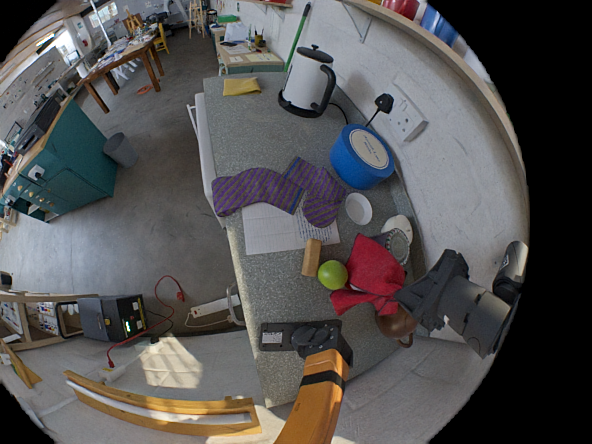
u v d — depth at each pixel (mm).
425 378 117
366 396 197
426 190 291
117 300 813
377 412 126
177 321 1132
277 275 368
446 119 150
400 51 160
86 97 2207
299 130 480
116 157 1293
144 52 1211
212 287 1206
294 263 374
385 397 156
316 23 370
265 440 161
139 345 730
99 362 494
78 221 1364
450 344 139
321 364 172
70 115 738
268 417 245
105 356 579
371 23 164
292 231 393
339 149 388
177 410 199
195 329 1116
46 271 1195
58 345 504
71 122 770
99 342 763
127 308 882
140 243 1298
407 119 259
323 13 291
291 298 353
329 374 146
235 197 400
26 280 1127
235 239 391
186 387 415
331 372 148
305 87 396
